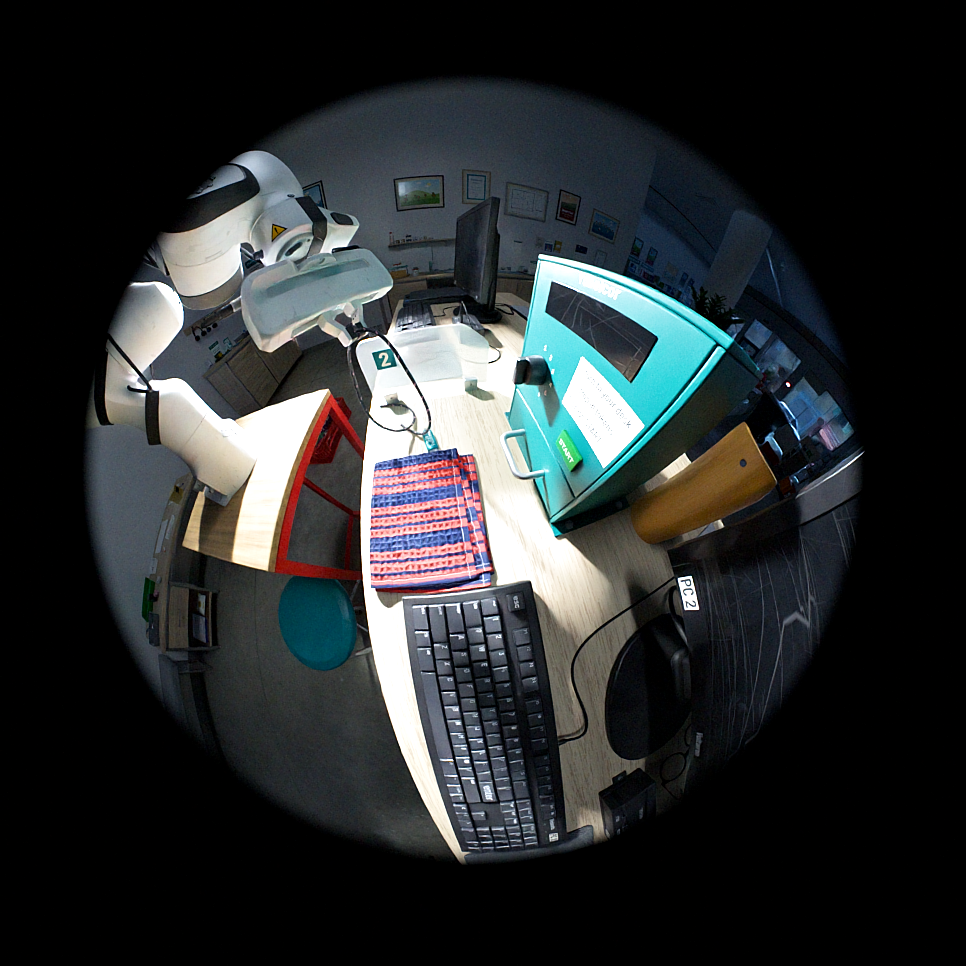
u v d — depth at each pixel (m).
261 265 1.018
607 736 0.081
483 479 0.276
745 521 0.056
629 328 0.078
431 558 0.211
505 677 0.131
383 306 2.404
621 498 0.257
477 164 0.796
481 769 0.067
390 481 0.261
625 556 0.215
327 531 1.098
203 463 0.156
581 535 0.234
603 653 0.151
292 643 0.298
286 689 0.477
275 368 1.826
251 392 1.431
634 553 0.216
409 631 0.165
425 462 0.276
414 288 1.925
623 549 0.220
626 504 0.251
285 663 0.582
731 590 0.055
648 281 3.646
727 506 0.100
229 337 1.150
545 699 0.115
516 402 0.278
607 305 0.085
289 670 0.563
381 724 0.499
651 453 0.108
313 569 0.273
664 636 0.138
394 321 0.630
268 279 0.076
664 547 0.215
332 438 1.381
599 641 0.161
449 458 0.281
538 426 0.229
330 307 0.141
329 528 1.110
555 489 0.215
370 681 0.649
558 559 0.219
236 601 0.697
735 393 0.061
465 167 0.829
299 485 0.278
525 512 0.251
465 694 0.123
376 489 0.249
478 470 0.283
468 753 0.081
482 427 0.326
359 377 1.999
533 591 0.182
